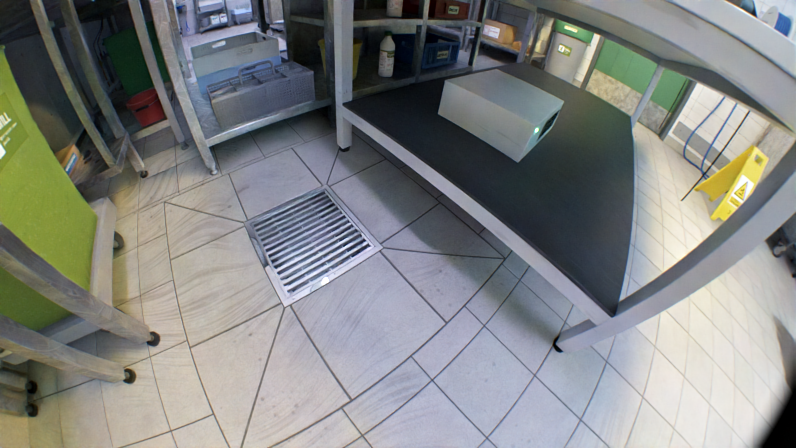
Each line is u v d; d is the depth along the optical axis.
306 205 0.833
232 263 0.649
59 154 0.560
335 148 1.068
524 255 0.466
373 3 1.408
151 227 0.712
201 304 0.543
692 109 1.045
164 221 0.737
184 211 0.779
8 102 0.208
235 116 0.866
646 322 0.404
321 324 0.539
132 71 1.180
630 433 0.196
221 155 1.024
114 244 0.607
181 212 0.775
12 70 0.450
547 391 0.361
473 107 0.703
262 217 0.784
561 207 0.511
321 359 0.473
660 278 0.220
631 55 1.499
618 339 0.401
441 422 0.356
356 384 0.431
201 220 0.756
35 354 0.146
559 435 0.271
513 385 0.393
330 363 0.467
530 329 0.491
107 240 0.483
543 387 0.371
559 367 0.398
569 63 1.787
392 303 0.581
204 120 0.933
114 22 2.014
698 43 0.098
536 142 0.703
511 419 0.333
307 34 1.305
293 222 0.775
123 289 0.527
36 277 0.176
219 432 0.317
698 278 0.143
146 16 1.480
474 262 0.662
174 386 0.371
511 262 0.651
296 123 1.223
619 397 0.281
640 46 0.800
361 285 0.621
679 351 0.283
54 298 0.208
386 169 0.968
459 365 0.451
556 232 0.455
